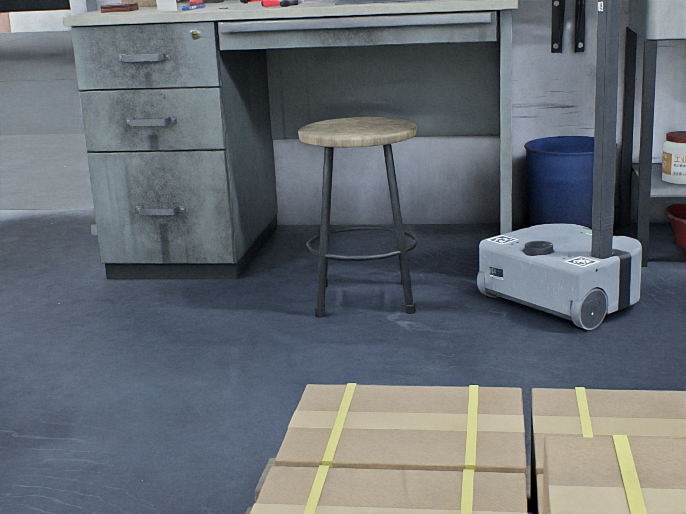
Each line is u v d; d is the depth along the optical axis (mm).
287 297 2708
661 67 3080
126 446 1933
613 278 2391
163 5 2740
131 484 1793
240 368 2265
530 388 2093
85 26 2700
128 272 2920
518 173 3244
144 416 2054
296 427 1295
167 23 2658
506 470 1176
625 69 3055
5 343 2483
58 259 3153
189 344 2418
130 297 2771
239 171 2888
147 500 1738
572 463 836
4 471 1861
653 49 2630
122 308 2688
